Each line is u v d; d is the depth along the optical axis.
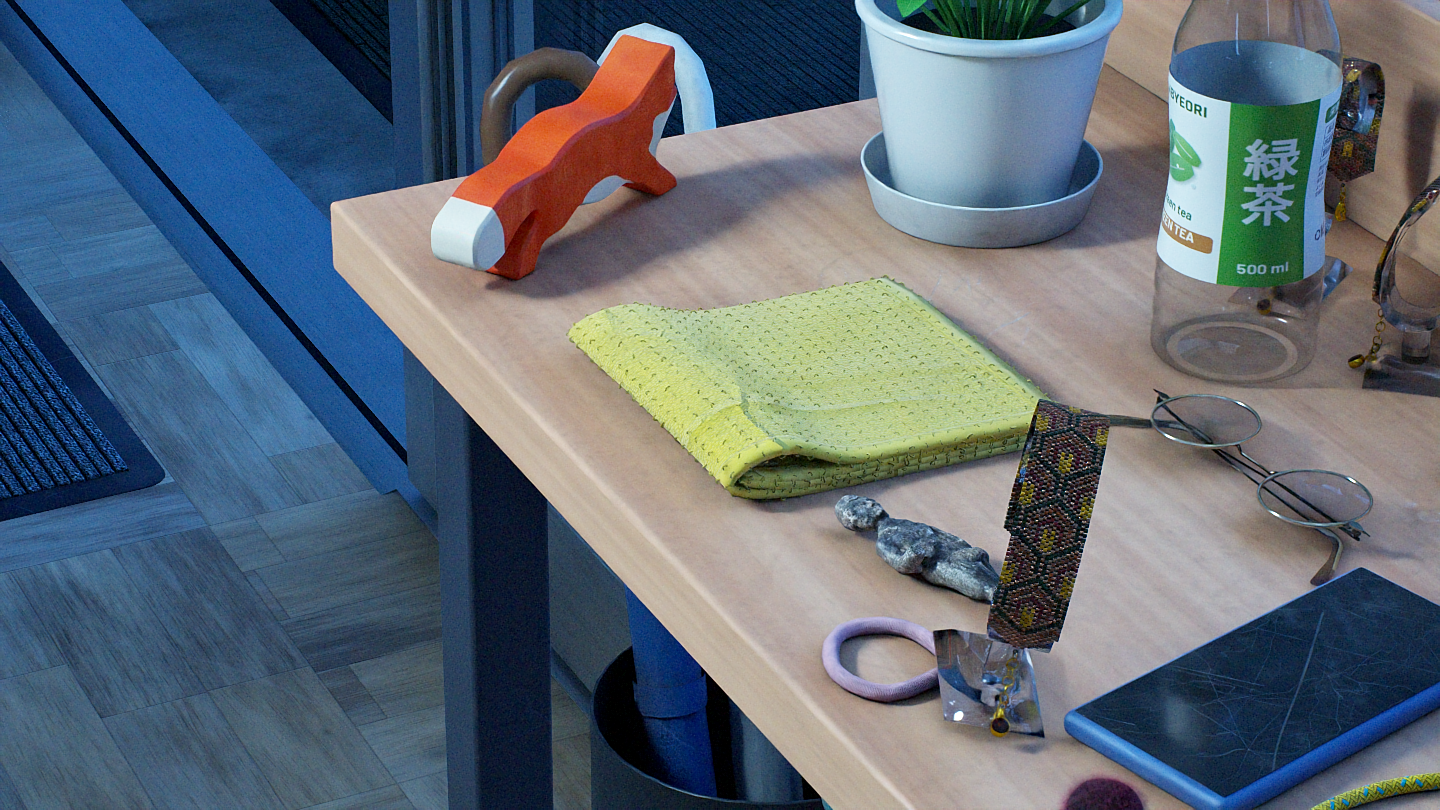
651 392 1.337
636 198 1.538
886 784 1.129
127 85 3.980
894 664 1.193
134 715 2.806
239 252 3.581
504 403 1.382
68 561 3.025
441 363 1.441
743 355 1.370
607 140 1.488
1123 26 1.657
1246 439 1.313
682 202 1.534
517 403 1.368
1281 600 1.232
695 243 1.496
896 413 1.334
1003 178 1.481
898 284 1.437
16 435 3.215
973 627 1.215
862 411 1.335
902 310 1.412
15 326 3.415
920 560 1.232
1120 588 1.239
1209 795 1.107
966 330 1.396
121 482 3.144
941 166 1.483
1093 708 1.150
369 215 1.520
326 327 3.428
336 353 3.377
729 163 1.572
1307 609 1.208
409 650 2.897
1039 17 1.518
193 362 3.365
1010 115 1.461
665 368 1.345
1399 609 1.208
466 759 1.616
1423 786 1.122
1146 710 1.149
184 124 3.879
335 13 4.179
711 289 1.455
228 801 2.698
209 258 3.568
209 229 3.630
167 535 3.066
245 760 2.749
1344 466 1.320
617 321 1.382
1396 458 1.326
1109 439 1.339
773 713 1.200
